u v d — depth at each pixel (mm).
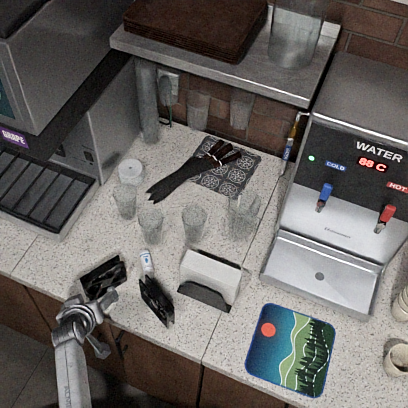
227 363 1288
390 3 1163
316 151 1174
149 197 1584
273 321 1356
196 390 1637
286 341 1325
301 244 1488
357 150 1119
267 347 1314
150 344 1445
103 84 1355
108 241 1489
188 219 1542
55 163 1610
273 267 1446
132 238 1497
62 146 1391
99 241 1488
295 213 1400
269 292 1408
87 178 1571
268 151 1730
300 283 1419
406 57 1251
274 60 1196
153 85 1713
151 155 1687
